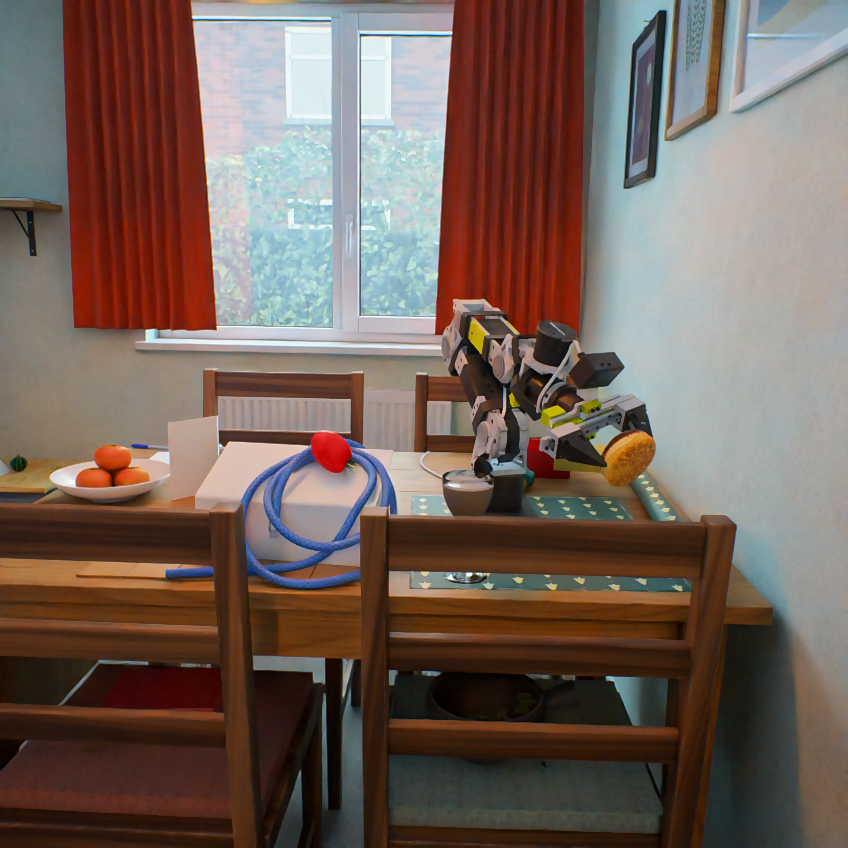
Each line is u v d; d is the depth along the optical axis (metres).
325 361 2.927
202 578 1.108
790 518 1.056
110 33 2.663
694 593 0.903
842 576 0.912
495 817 1.059
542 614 1.067
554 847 1.038
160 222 2.766
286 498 1.165
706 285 1.437
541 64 2.623
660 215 1.779
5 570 1.133
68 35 2.644
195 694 1.274
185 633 0.926
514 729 0.952
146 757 1.159
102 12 2.624
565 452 1.134
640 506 1.497
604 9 2.555
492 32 2.609
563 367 1.218
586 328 2.757
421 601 1.070
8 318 2.937
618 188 2.259
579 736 0.952
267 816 1.084
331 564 1.167
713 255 1.402
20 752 1.165
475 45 2.605
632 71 2.034
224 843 1.050
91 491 1.398
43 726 0.976
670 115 1.667
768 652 1.118
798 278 1.049
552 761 1.167
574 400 1.194
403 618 1.128
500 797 1.085
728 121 1.340
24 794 1.083
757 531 1.169
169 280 2.774
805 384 1.020
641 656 0.916
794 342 1.057
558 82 2.614
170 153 2.713
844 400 0.917
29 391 2.988
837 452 0.931
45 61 2.755
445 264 2.764
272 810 1.096
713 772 1.336
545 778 1.128
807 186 1.029
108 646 0.936
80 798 1.078
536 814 1.059
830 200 0.964
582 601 1.063
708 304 1.423
